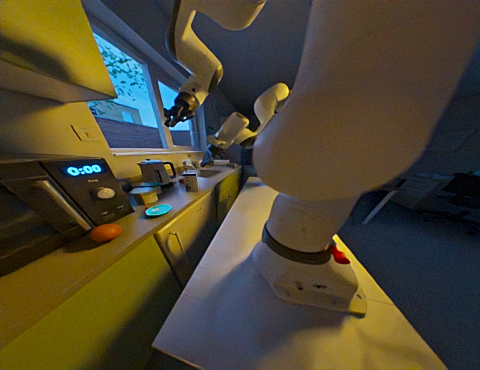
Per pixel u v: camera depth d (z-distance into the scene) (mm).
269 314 192
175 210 489
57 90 400
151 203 538
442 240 1328
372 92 51
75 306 245
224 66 1397
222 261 280
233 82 1730
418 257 1105
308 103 64
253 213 493
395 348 162
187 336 168
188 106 428
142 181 882
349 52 73
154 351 563
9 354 181
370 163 54
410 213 1903
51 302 200
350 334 173
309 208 166
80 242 317
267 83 1735
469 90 1793
